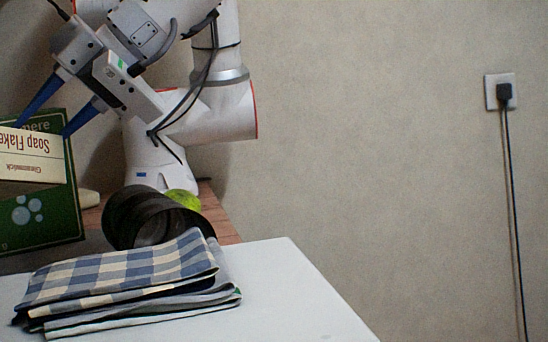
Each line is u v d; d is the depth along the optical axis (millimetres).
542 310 1701
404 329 1628
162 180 1257
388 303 1608
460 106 1563
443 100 1552
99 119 1412
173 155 1263
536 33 1572
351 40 1488
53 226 1010
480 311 1663
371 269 1585
